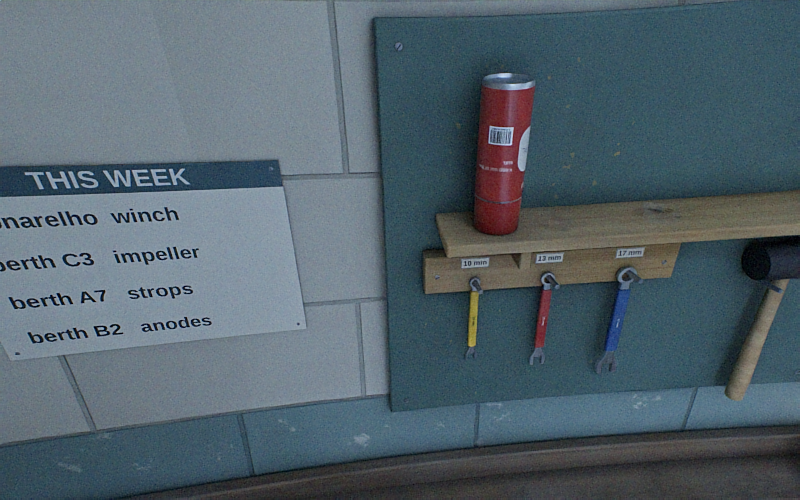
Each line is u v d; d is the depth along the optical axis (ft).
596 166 2.529
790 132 2.583
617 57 2.281
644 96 2.387
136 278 2.572
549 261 2.657
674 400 3.577
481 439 3.540
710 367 3.348
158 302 2.655
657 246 2.700
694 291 3.016
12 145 2.222
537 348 2.921
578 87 2.321
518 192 2.242
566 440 3.611
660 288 2.974
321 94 2.255
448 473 3.514
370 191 2.510
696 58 2.336
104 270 2.530
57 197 2.333
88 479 3.198
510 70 2.242
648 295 2.989
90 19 2.034
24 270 2.483
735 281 3.015
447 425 3.428
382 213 2.579
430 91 2.238
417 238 2.597
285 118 2.286
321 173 2.432
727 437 3.687
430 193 2.480
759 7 2.271
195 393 2.996
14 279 2.499
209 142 2.299
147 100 2.188
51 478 3.150
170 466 3.248
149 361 2.841
